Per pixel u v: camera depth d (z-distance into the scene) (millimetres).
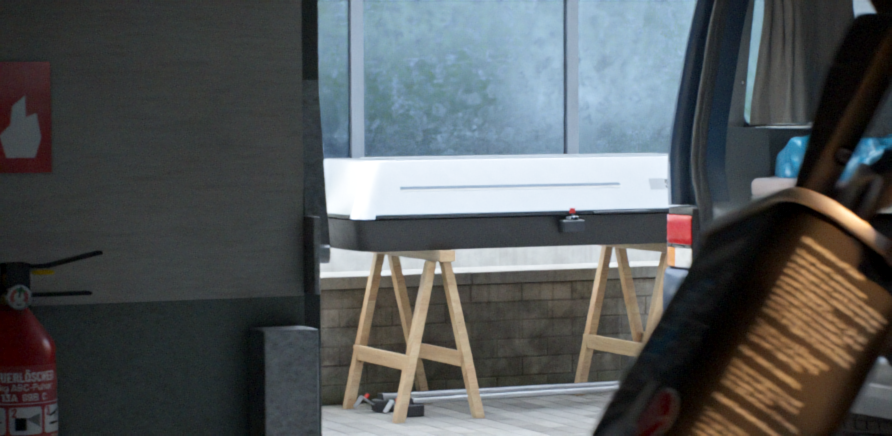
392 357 10505
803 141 8835
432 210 10279
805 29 9120
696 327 660
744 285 651
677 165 9135
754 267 653
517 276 11314
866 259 656
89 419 3506
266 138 3586
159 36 3513
